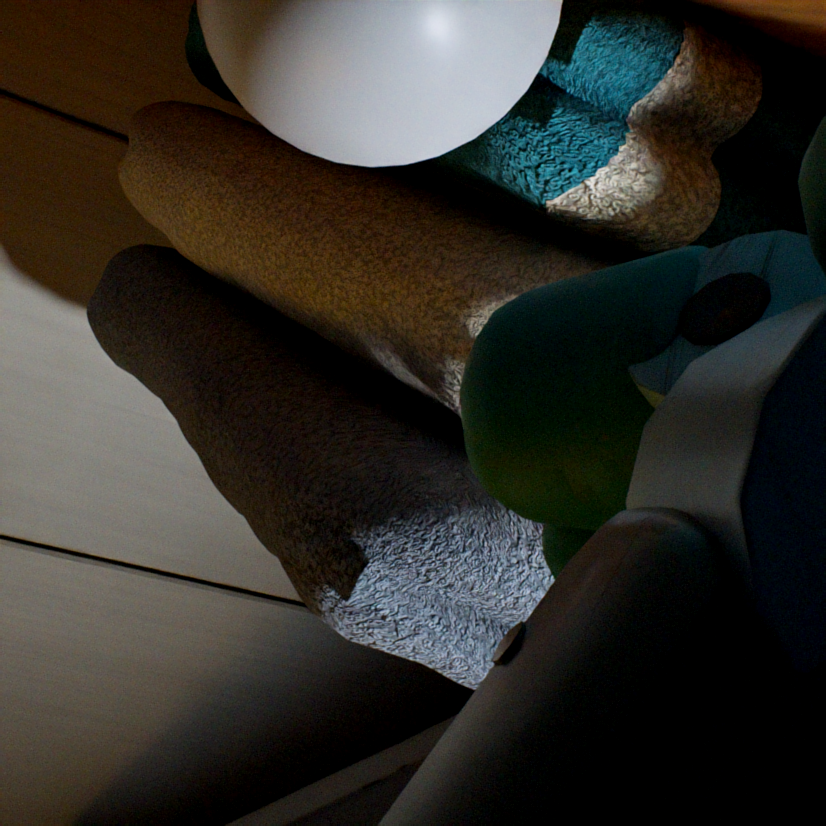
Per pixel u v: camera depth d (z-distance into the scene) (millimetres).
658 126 329
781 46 334
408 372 370
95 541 698
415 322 350
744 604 51
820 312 51
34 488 678
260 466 375
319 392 397
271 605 748
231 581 734
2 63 619
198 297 516
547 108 314
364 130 228
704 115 326
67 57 629
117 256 600
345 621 330
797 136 330
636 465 70
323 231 395
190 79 654
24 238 643
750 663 50
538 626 58
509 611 331
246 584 738
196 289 528
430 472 338
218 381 430
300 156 456
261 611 747
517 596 326
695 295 107
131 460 693
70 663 712
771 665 50
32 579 691
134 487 698
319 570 336
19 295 649
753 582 50
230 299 513
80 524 692
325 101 223
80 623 708
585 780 51
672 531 55
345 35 212
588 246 391
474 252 347
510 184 336
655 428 67
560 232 379
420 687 802
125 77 642
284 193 428
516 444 114
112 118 645
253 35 222
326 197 411
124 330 539
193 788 761
